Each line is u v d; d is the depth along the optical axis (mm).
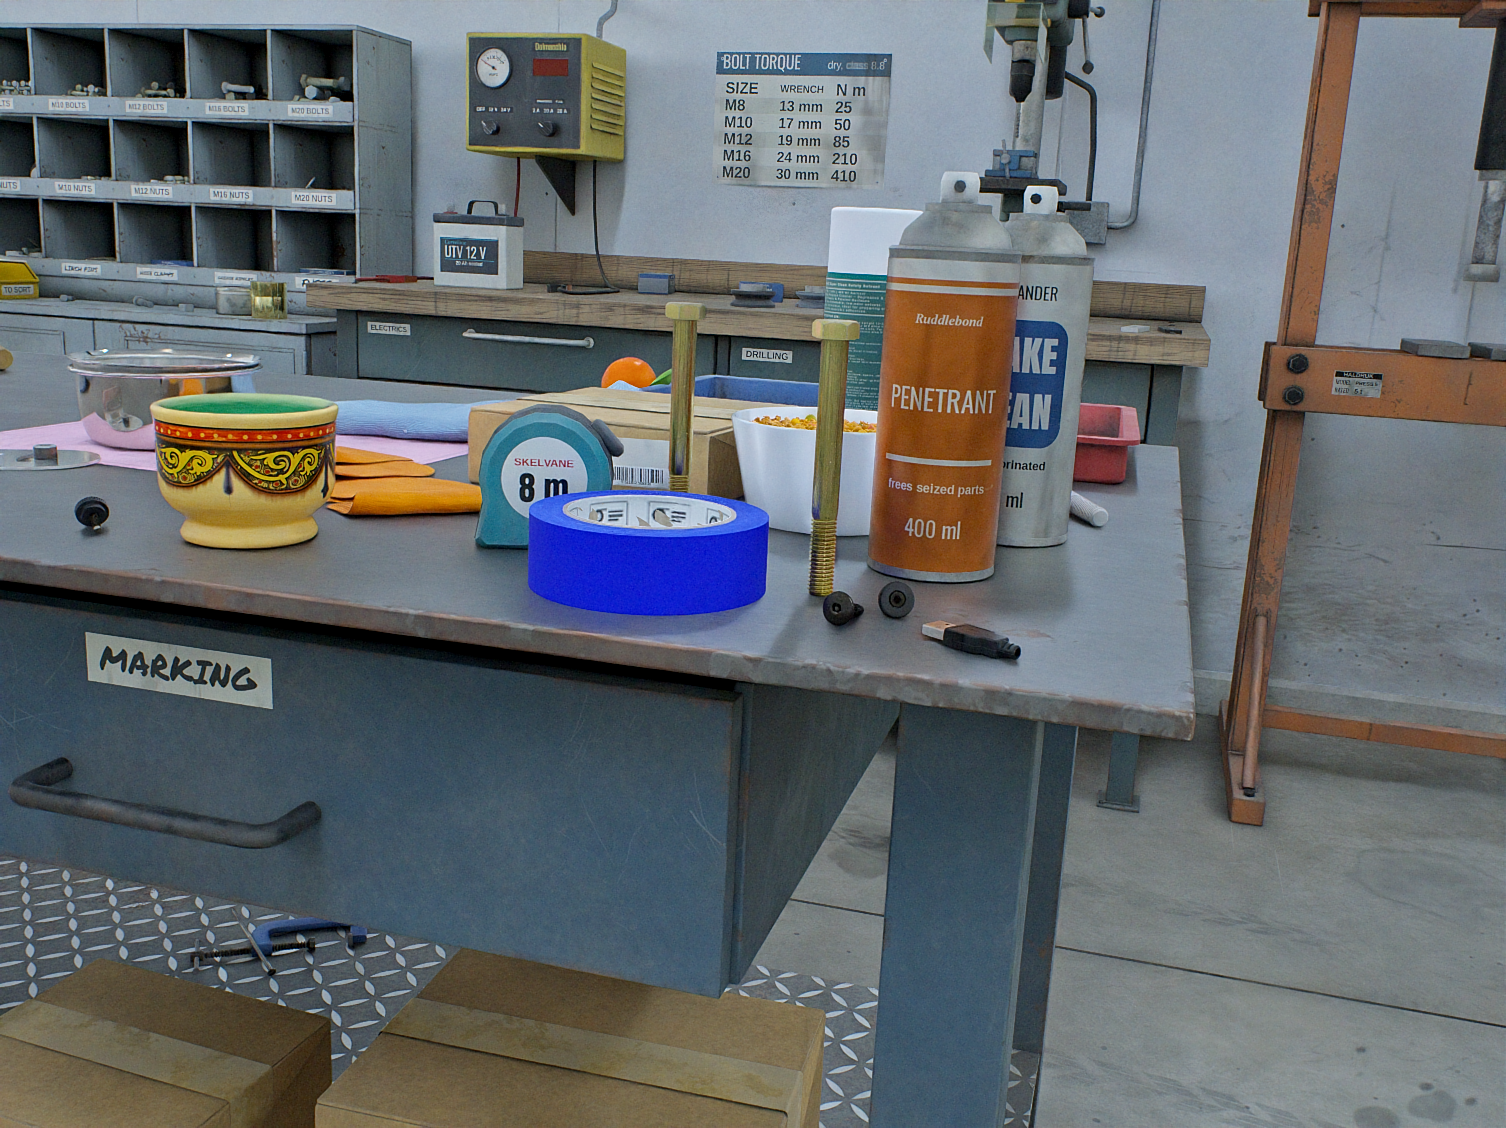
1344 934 2198
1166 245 3081
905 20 3140
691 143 3337
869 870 2343
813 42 3208
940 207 671
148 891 1517
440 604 610
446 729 662
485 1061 962
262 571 652
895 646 580
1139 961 2085
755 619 611
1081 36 3043
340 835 692
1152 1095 1748
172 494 681
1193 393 3129
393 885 689
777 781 697
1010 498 783
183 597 631
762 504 806
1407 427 3018
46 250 3569
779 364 2673
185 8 3644
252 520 686
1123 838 2524
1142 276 3109
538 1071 954
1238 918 2235
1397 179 2926
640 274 3135
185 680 699
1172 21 2986
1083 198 3110
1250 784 2650
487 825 667
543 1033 997
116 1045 1078
